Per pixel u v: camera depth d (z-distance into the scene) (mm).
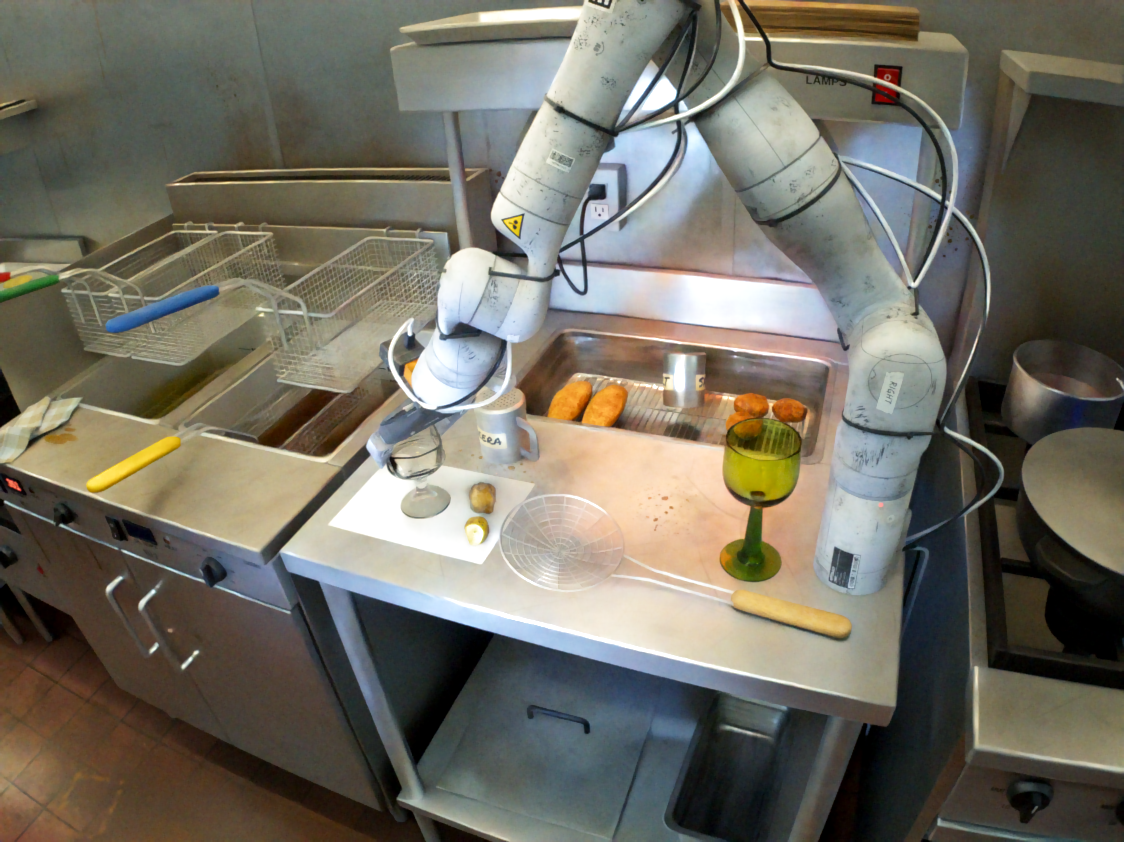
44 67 1697
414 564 924
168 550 1097
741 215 1291
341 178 1504
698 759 1312
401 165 1489
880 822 1019
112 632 1432
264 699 1275
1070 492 706
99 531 1173
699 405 1271
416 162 1473
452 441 1146
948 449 1127
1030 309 1067
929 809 770
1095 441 775
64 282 1387
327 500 1045
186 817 1535
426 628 1439
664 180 697
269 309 1138
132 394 1557
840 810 1474
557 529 962
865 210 1202
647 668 804
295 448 1317
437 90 989
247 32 1437
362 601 1214
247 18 1415
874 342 663
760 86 603
